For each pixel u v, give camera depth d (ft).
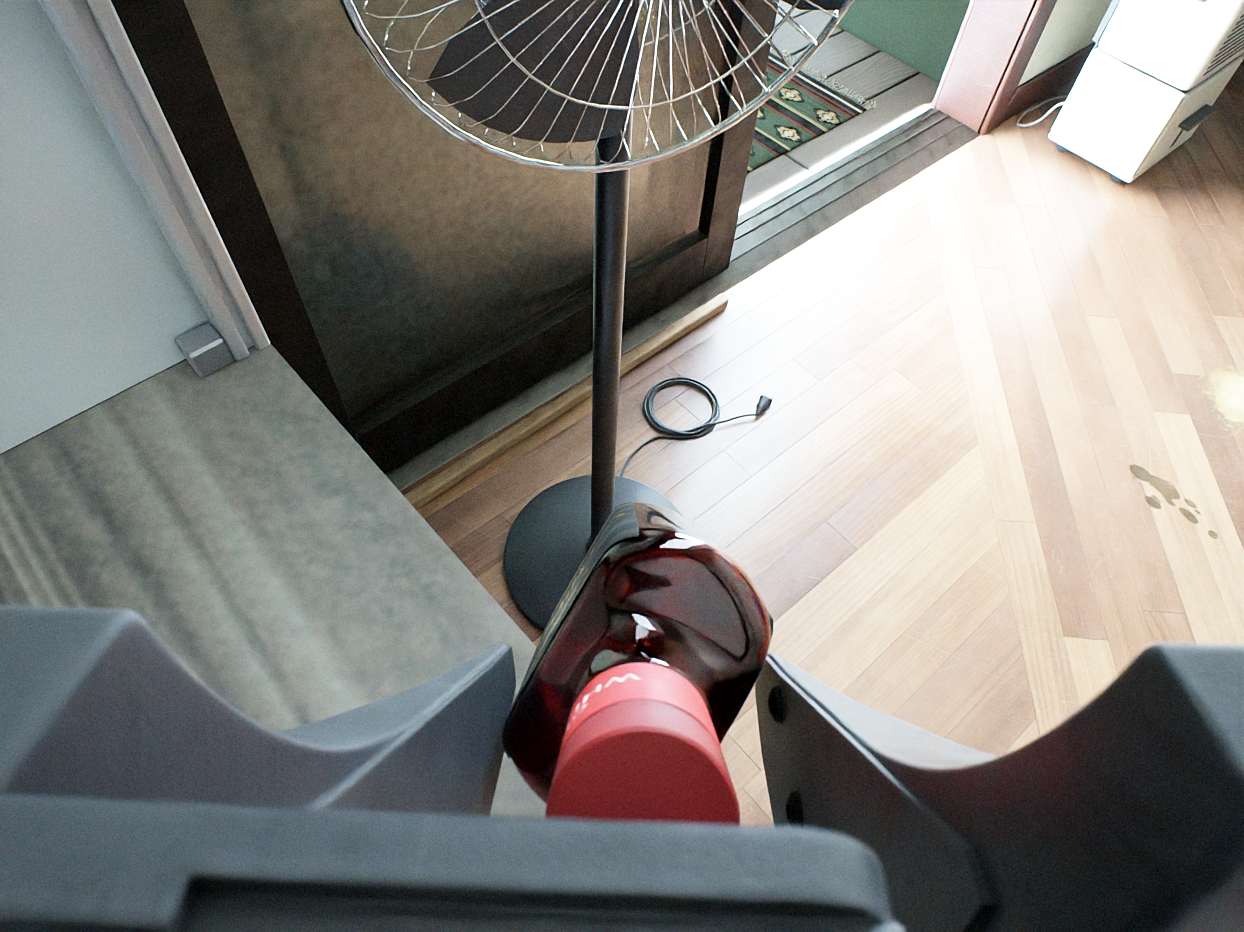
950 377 5.306
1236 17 5.341
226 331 1.345
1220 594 4.482
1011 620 4.340
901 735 0.313
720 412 5.059
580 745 0.269
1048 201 6.410
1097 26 7.119
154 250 1.236
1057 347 5.503
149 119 1.048
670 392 5.133
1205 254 6.132
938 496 4.772
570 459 4.811
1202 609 4.423
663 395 5.117
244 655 1.111
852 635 4.255
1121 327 5.643
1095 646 4.274
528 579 4.284
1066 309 5.718
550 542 4.382
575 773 0.265
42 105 1.010
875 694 4.079
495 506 4.607
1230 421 5.197
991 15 6.267
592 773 0.265
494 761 0.458
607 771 0.265
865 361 5.353
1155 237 6.218
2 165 1.022
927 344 5.465
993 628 4.309
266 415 1.342
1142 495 4.838
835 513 4.676
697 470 4.805
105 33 0.953
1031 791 0.182
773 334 5.455
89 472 1.266
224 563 1.188
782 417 5.058
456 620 1.153
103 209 1.144
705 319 5.466
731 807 0.265
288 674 1.099
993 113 6.717
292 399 1.363
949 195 6.395
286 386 1.379
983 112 6.745
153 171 1.095
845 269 5.851
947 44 7.066
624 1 1.911
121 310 1.262
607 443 3.463
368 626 1.142
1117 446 5.041
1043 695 4.111
